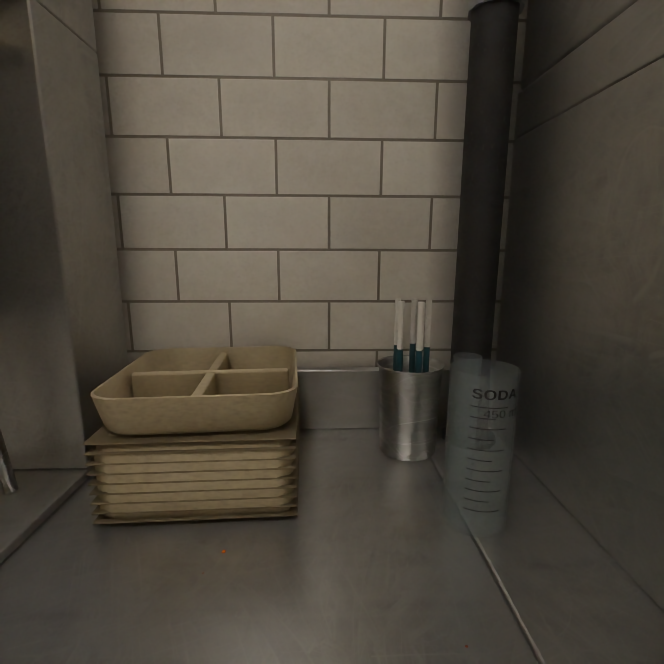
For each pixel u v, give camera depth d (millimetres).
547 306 504
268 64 581
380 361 601
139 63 575
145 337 652
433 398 557
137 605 340
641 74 355
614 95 388
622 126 378
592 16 419
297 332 659
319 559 391
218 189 612
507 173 622
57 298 481
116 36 568
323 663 293
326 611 335
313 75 586
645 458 352
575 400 449
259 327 655
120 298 611
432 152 612
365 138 605
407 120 602
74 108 498
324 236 631
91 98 535
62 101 475
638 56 359
